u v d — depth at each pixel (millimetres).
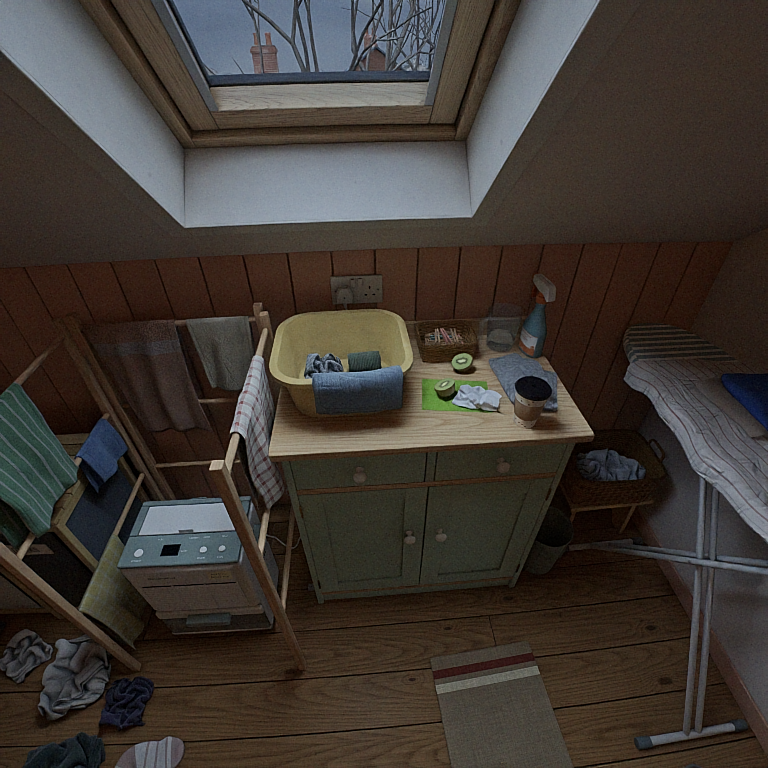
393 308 1271
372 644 1408
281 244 1075
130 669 1339
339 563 1352
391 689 1303
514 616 1475
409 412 1045
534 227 1051
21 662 1319
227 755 1167
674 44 482
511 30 650
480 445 969
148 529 1177
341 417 1033
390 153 950
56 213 819
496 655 1371
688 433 944
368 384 909
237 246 1069
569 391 1548
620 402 1608
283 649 1396
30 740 1175
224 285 1181
